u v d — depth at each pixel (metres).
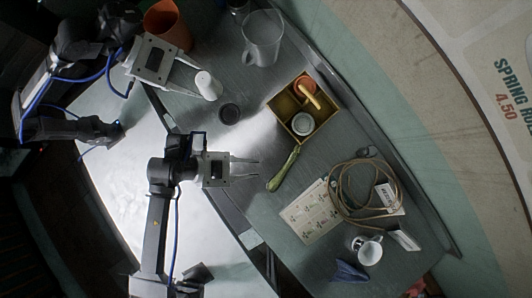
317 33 0.682
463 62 0.288
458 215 0.572
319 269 0.762
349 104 0.781
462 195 0.506
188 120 0.820
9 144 1.238
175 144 0.511
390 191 0.735
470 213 0.507
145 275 0.383
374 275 0.755
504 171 0.331
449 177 0.524
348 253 0.767
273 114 0.804
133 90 0.829
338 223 0.775
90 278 1.596
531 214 0.276
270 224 0.781
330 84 0.810
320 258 0.766
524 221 0.318
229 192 0.794
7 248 1.250
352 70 0.654
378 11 0.408
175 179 0.468
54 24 1.428
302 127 0.754
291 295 1.588
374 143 0.800
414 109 0.508
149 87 1.760
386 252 0.764
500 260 0.449
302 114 0.753
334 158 0.802
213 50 0.845
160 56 0.455
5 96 1.382
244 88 0.829
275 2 0.768
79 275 1.597
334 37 0.617
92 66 1.789
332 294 0.750
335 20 0.556
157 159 0.466
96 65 1.789
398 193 0.786
